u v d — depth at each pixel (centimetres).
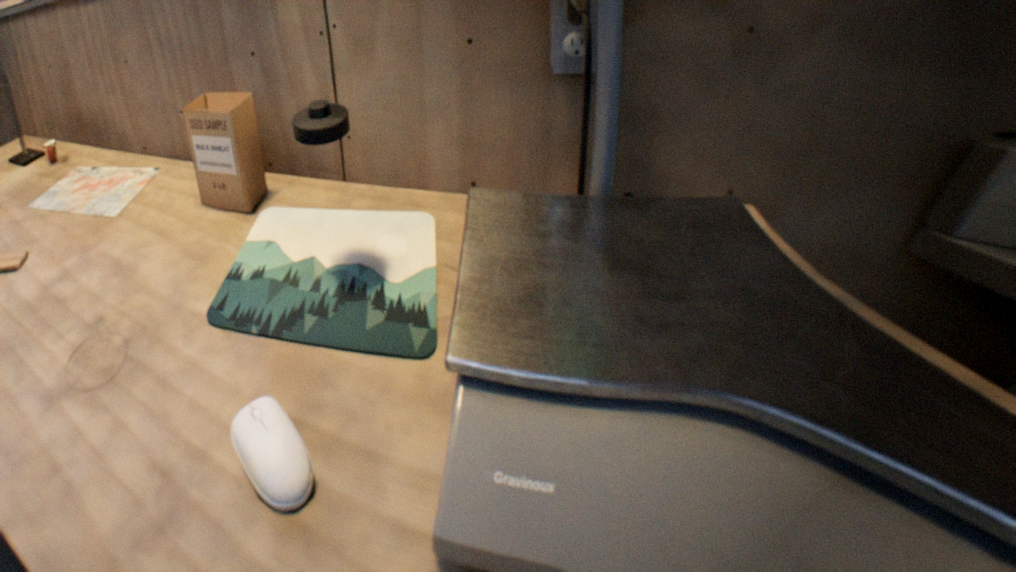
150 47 95.2
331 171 77.1
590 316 27.4
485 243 38.3
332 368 41.9
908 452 15.4
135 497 32.2
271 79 79.1
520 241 37.1
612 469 19.6
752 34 36.9
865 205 34.3
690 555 15.9
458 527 22.3
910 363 17.8
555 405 24.2
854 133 33.4
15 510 30.3
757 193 39.4
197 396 41.7
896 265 34.6
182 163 96.9
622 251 31.6
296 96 77.1
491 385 27.4
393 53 65.1
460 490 23.7
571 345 25.9
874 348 18.3
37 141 134.3
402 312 46.0
